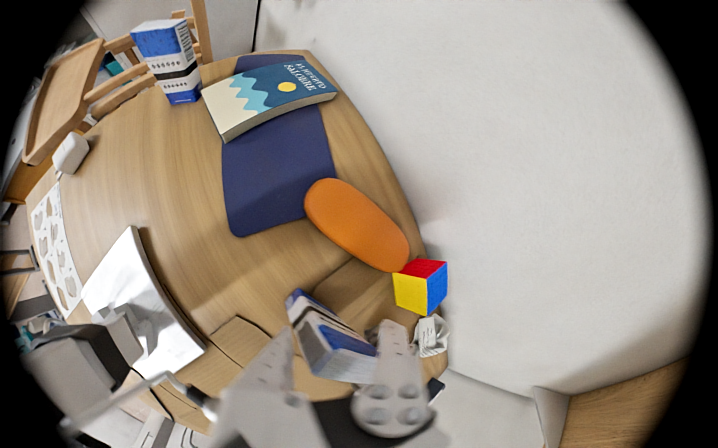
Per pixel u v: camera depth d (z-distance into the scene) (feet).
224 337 0.327
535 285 0.341
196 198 0.309
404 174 0.749
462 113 0.339
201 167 0.306
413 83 0.378
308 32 0.319
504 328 0.570
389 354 0.189
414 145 0.601
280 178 0.472
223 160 0.348
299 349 0.486
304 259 0.532
